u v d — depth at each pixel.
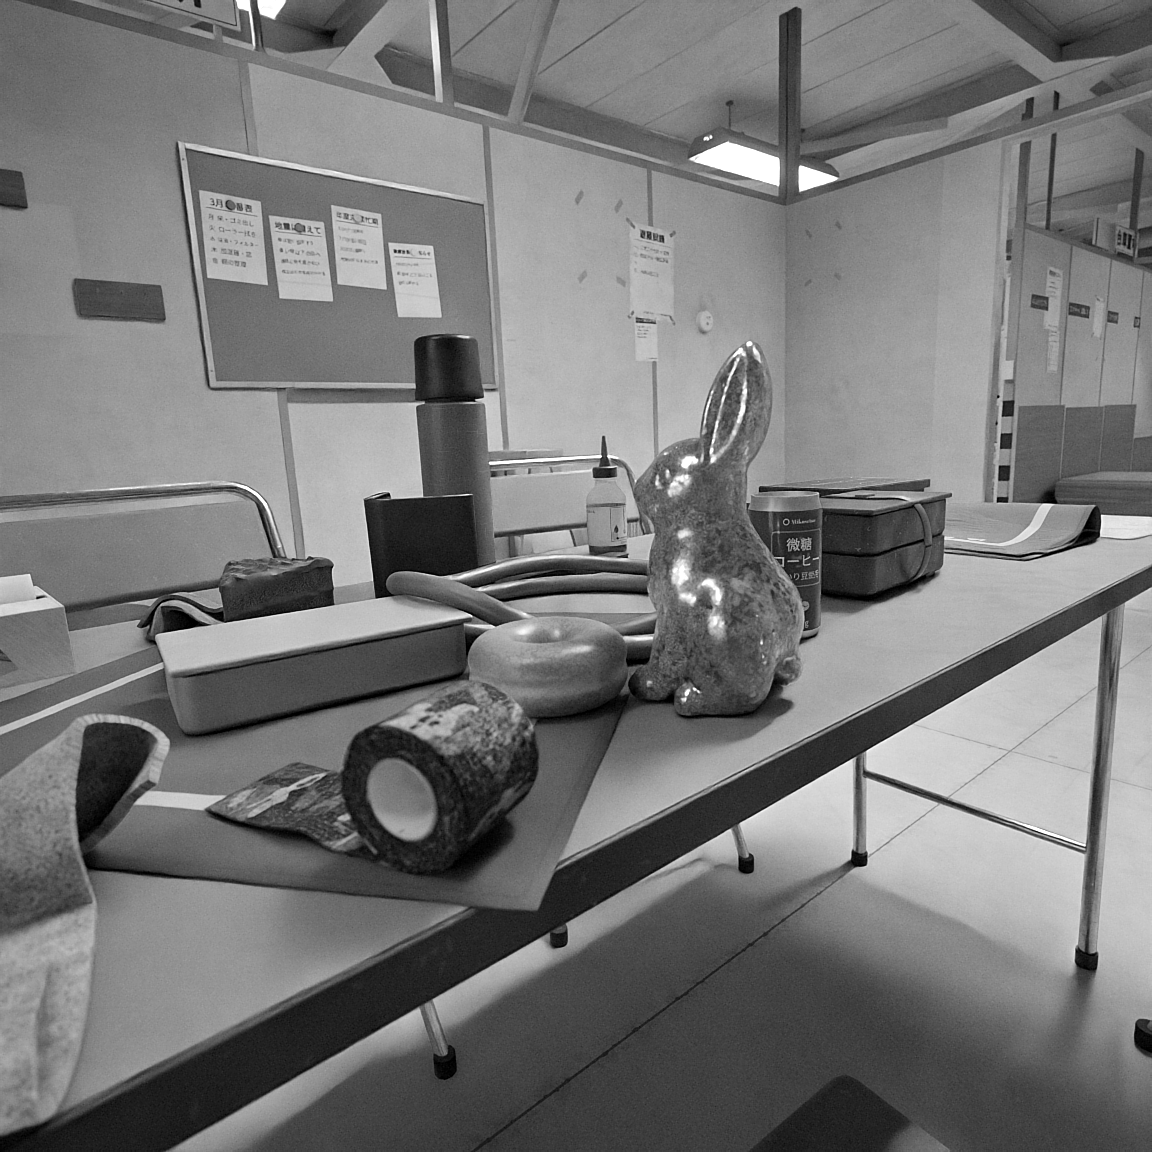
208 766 0.359
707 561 0.392
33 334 2.049
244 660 0.398
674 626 0.398
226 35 3.616
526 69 3.983
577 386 3.291
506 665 0.388
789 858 1.468
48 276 2.055
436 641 0.462
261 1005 0.204
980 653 0.482
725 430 0.382
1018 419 5.082
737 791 0.326
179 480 2.322
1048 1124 0.893
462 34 3.981
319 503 2.613
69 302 2.092
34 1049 0.177
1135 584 0.695
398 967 0.225
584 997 1.130
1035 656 2.628
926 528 0.658
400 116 2.639
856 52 4.371
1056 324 5.323
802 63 4.473
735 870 1.437
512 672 0.386
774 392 4.203
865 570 0.623
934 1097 0.936
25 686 0.504
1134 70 4.768
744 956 1.202
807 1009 1.086
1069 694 2.258
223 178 2.293
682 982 1.151
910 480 1.124
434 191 2.735
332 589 0.583
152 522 1.016
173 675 0.380
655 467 0.408
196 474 2.351
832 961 1.181
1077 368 5.701
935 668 0.455
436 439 0.779
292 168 2.412
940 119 4.870
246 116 2.323
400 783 0.275
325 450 2.605
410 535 0.687
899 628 0.547
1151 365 6.924
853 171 6.431
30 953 0.224
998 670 0.504
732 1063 1.000
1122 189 7.113
